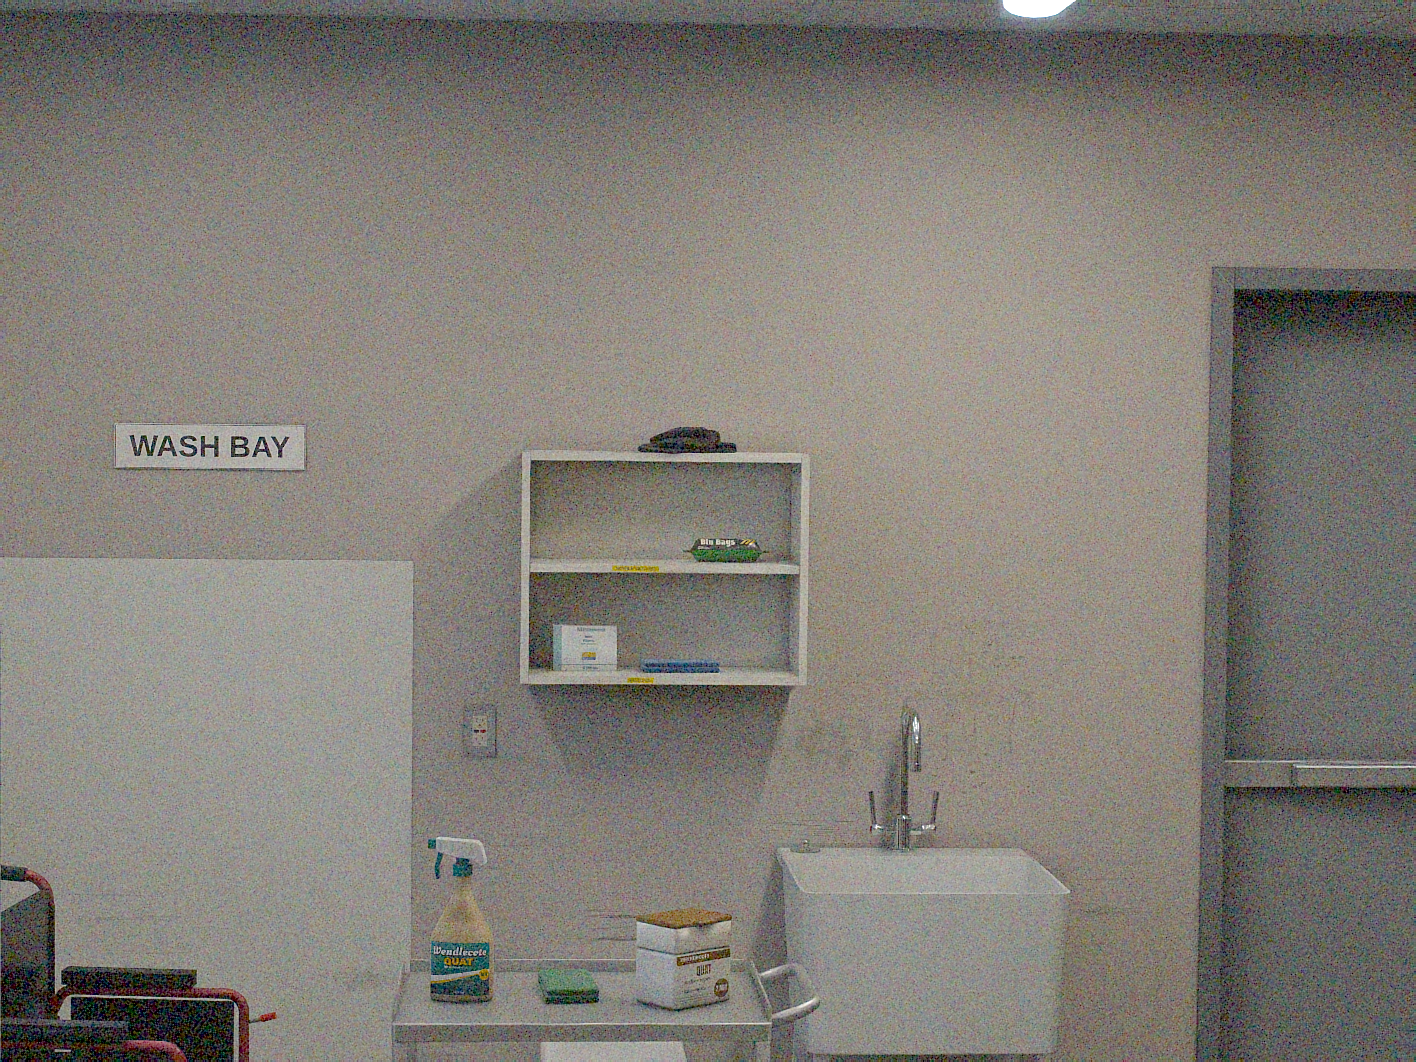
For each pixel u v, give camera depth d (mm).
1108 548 6301
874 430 6256
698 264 6215
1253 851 6625
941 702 6294
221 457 6163
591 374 6212
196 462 6161
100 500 6158
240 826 6206
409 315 6181
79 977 5435
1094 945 6341
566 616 6225
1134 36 6252
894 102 6226
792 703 6273
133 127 6126
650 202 6203
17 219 6120
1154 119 6263
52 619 6160
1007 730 6306
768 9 5957
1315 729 6621
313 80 6145
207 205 6144
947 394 6263
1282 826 6626
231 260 6152
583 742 6248
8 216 6118
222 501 6175
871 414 6254
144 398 6154
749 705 6267
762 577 6248
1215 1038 6355
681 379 6225
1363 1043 6662
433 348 6188
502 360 6199
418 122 6163
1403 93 6295
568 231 6195
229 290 6155
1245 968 6636
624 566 5999
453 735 6230
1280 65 6275
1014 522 6285
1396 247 6310
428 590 6212
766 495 6240
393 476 6195
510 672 6231
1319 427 6588
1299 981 6646
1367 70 6288
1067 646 6306
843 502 6260
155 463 6155
